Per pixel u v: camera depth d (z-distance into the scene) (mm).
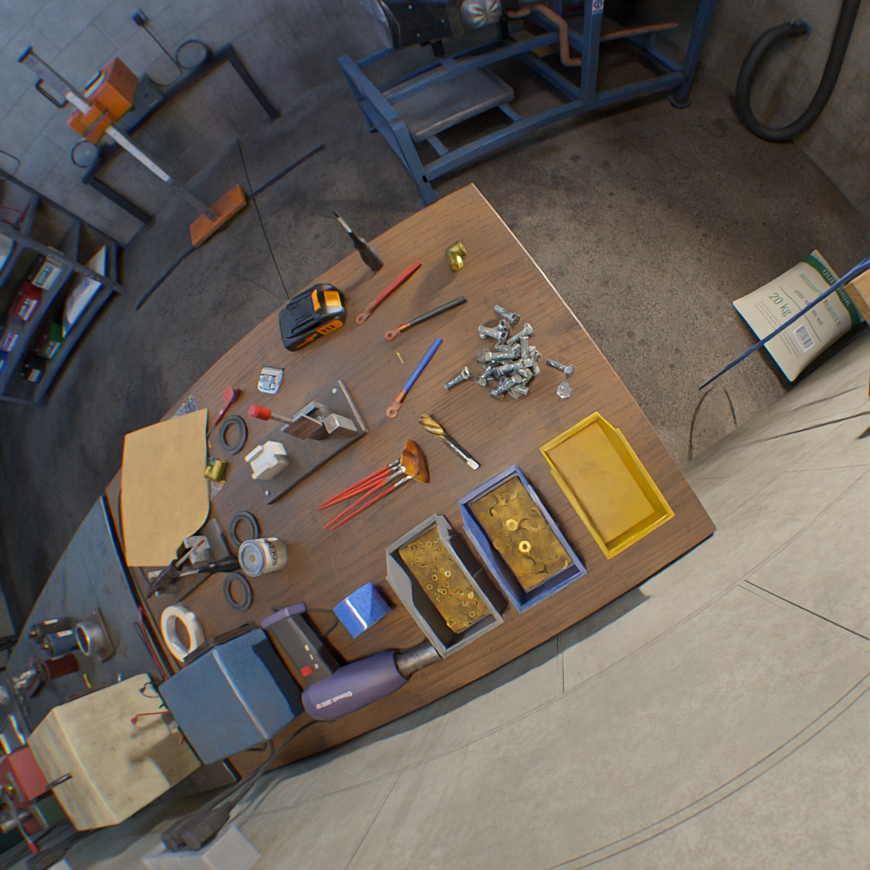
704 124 1622
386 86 1391
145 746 392
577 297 1519
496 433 562
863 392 681
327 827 268
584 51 1112
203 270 1551
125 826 355
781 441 800
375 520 550
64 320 1311
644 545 548
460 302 573
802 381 1448
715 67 1638
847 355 1254
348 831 253
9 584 1344
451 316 578
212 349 1507
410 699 525
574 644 480
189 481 549
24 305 961
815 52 1091
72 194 973
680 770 185
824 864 82
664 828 148
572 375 570
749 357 1500
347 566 544
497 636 536
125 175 1212
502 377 539
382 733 498
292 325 541
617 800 186
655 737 228
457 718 434
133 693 442
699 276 1531
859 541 283
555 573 541
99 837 296
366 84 1066
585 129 1609
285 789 404
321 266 1539
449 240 591
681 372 1492
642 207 1562
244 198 1518
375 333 576
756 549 415
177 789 483
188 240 1575
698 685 257
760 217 1565
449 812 242
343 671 480
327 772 422
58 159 739
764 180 1589
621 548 474
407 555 527
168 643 501
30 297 975
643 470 483
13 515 1406
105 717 347
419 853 198
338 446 544
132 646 519
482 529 537
